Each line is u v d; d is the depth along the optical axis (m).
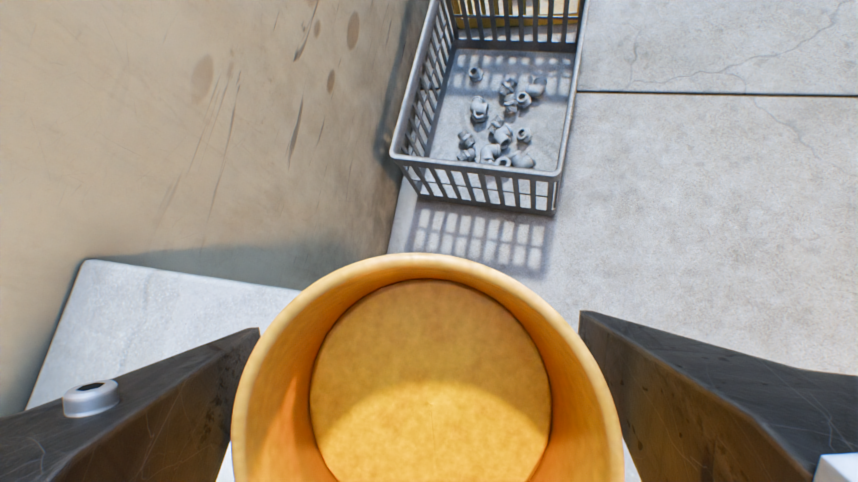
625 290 0.819
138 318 0.298
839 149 0.808
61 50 0.301
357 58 0.718
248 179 0.496
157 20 0.367
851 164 0.796
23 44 0.280
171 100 0.388
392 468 0.110
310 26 0.581
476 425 0.110
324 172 0.655
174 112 0.392
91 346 0.300
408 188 0.981
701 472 0.059
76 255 0.324
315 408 0.111
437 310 0.111
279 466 0.094
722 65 0.903
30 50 0.284
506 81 0.965
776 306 0.758
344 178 0.718
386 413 0.110
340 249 0.731
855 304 0.733
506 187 0.925
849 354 0.716
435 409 0.110
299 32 0.559
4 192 0.278
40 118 0.293
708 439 0.057
